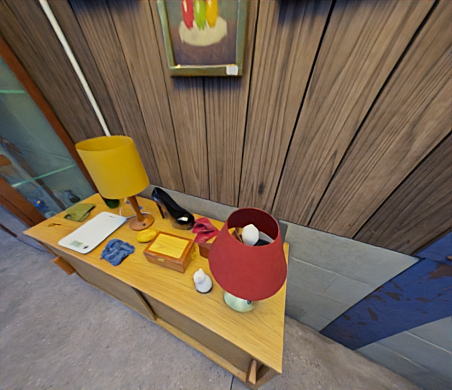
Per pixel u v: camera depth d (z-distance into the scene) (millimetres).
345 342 1020
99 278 859
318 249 697
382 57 347
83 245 710
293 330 1099
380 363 995
